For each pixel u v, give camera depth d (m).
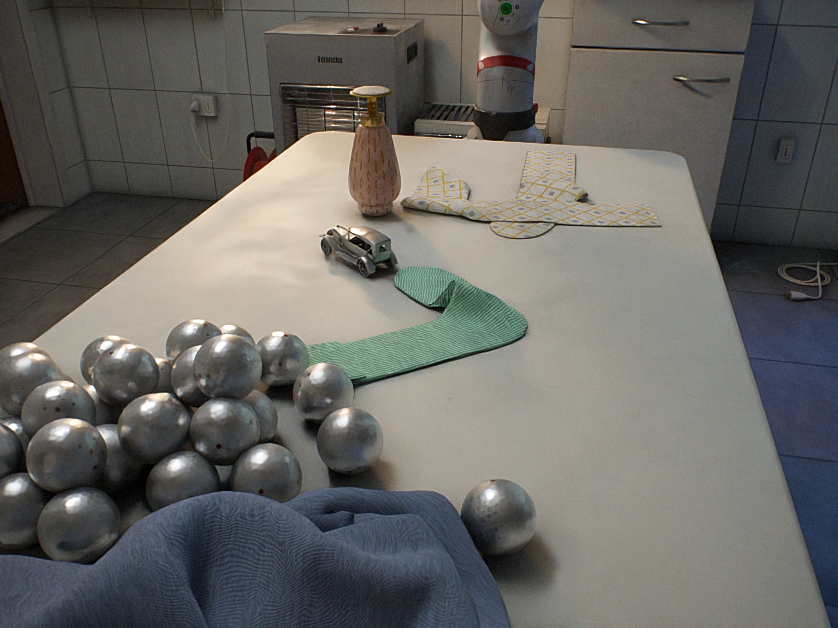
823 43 2.314
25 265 2.511
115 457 0.444
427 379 0.574
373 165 0.835
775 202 2.578
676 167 1.044
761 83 2.408
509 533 0.394
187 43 2.767
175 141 2.973
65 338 0.630
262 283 0.722
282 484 0.427
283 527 0.331
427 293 0.695
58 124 2.919
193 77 2.826
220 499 0.348
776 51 2.354
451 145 1.142
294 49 2.230
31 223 2.849
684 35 2.101
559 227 0.847
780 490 0.463
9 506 0.401
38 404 0.440
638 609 0.385
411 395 0.555
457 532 0.382
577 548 0.422
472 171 1.029
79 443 0.408
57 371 0.478
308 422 0.526
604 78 2.203
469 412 0.536
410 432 0.516
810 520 1.453
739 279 2.404
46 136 2.860
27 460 0.406
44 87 2.802
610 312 0.669
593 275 0.736
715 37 2.086
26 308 2.239
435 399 0.551
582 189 0.923
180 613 0.298
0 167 2.850
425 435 0.513
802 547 0.423
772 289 2.340
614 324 0.649
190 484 0.421
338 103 2.337
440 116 2.520
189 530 0.328
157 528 0.321
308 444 0.505
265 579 0.326
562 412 0.536
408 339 0.621
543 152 1.100
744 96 2.438
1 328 2.131
